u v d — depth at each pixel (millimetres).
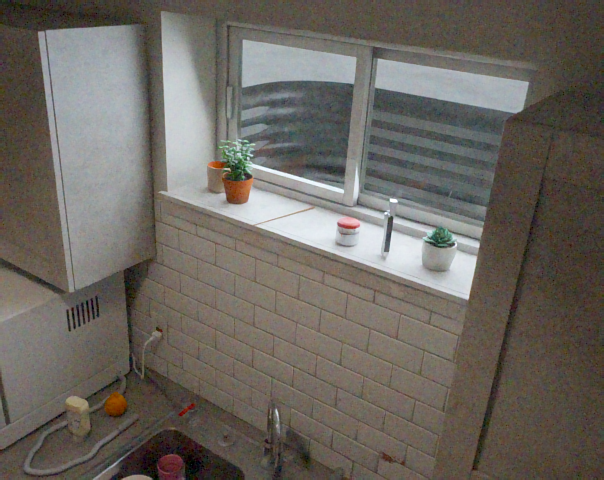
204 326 1969
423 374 1531
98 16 1782
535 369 999
